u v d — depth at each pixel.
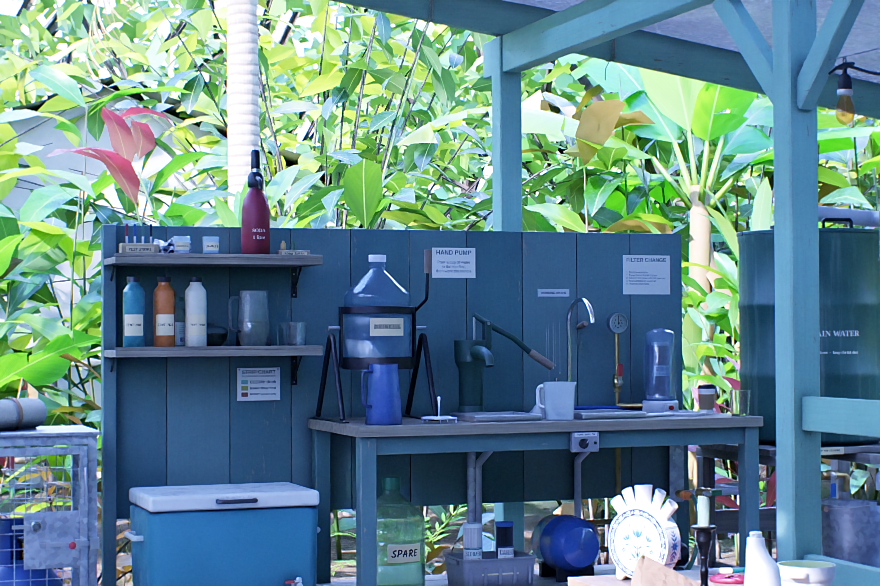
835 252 6.370
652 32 6.856
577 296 6.620
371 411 5.773
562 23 6.087
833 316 6.364
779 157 4.722
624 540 4.360
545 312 6.572
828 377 6.354
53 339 8.896
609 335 6.662
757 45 4.882
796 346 4.666
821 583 4.048
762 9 6.096
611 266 6.671
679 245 6.774
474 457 6.268
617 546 4.374
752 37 4.908
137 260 5.780
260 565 5.630
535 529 6.316
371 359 5.975
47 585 5.579
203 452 6.111
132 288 5.819
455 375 6.442
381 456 6.336
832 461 6.979
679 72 6.889
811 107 4.677
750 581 3.738
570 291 6.610
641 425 6.028
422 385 6.397
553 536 6.164
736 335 10.208
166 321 5.860
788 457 4.675
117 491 6.004
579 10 5.955
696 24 6.529
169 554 5.527
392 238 6.369
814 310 4.687
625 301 6.688
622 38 6.806
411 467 6.375
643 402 6.550
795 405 4.661
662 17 5.463
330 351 6.082
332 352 6.005
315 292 6.264
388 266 6.361
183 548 5.543
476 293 6.478
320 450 6.190
